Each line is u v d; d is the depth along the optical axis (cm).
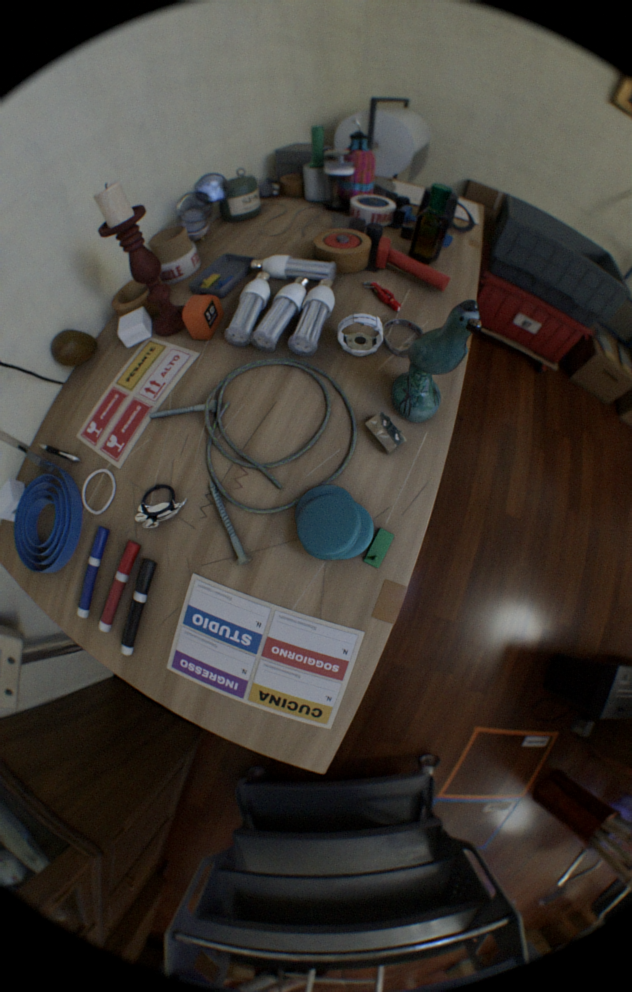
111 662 30.6
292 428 39.3
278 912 28.1
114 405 40.2
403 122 48.7
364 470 38.0
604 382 119.7
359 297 46.3
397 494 37.3
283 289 40.7
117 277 43.5
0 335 25.2
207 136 34.9
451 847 40.4
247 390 40.9
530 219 82.6
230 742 89.3
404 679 97.8
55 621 31.4
